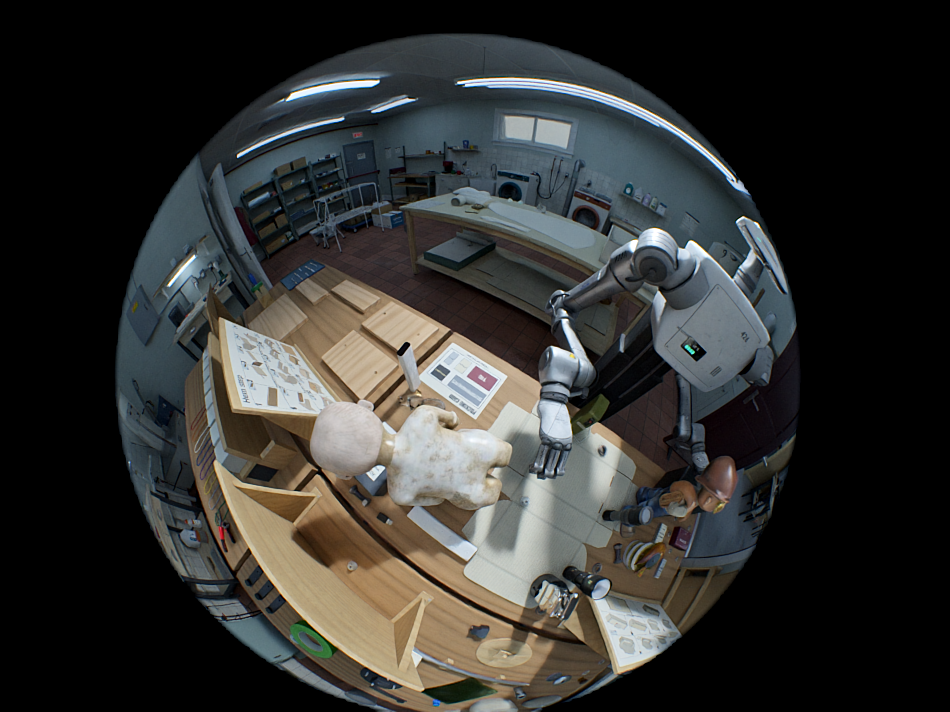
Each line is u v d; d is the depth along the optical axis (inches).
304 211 124.31
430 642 8.87
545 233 49.84
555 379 15.62
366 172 151.20
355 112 62.58
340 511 15.79
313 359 24.98
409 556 14.16
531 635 9.01
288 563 6.65
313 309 30.61
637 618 5.25
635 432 53.21
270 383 14.01
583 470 18.30
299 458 18.07
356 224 125.35
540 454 13.40
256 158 51.41
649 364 22.25
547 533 15.19
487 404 22.35
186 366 40.92
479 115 76.83
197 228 21.08
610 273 15.19
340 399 21.57
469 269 81.38
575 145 67.43
